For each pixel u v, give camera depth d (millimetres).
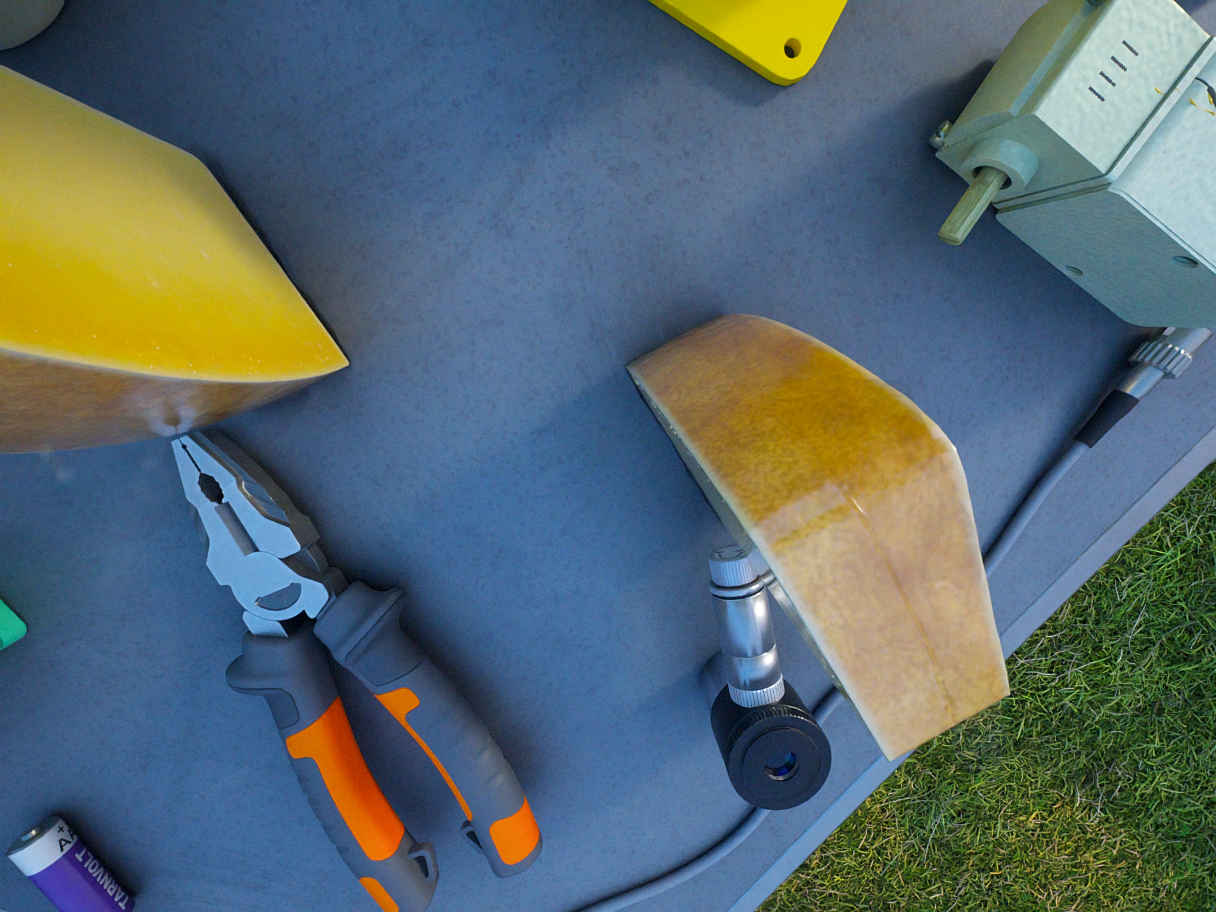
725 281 183
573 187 172
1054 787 1064
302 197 166
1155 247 156
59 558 187
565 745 224
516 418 188
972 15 170
